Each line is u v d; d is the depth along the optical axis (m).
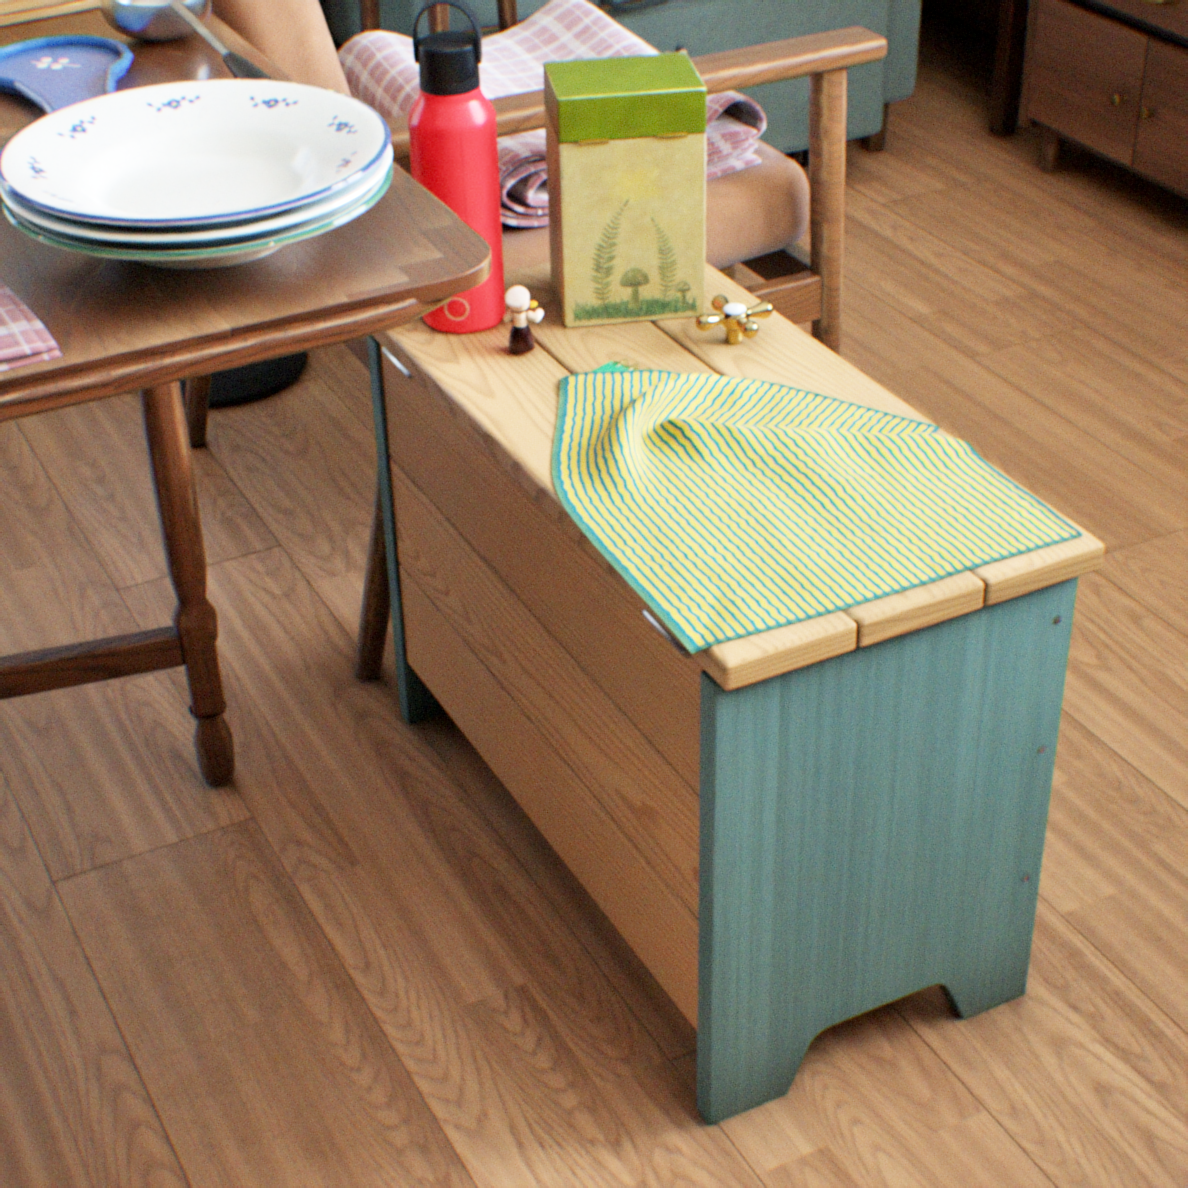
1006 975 1.690
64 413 2.633
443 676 1.920
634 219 1.737
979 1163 1.565
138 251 1.114
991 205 3.135
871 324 2.796
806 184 2.134
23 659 1.850
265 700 2.094
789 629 1.384
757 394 1.664
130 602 2.255
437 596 1.871
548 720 1.695
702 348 1.744
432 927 1.802
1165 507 2.372
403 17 2.750
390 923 1.808
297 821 1.930
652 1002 1.718
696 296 1.785
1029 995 1.714
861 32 2.025
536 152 1.988
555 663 1.644
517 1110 1.621
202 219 1.100
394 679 2.120
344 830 1.917
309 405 2.636
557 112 1.678
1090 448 2.493
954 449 1.573
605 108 1.681
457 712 1.911
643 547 1.474
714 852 1.452
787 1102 1.621
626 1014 1.707
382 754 2.013
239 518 2.401
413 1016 1.711
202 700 1.915
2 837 1.920
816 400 1.657
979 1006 1.693
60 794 1.972
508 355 1.742
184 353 1.101
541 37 2.341
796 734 1.431
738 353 1.735
